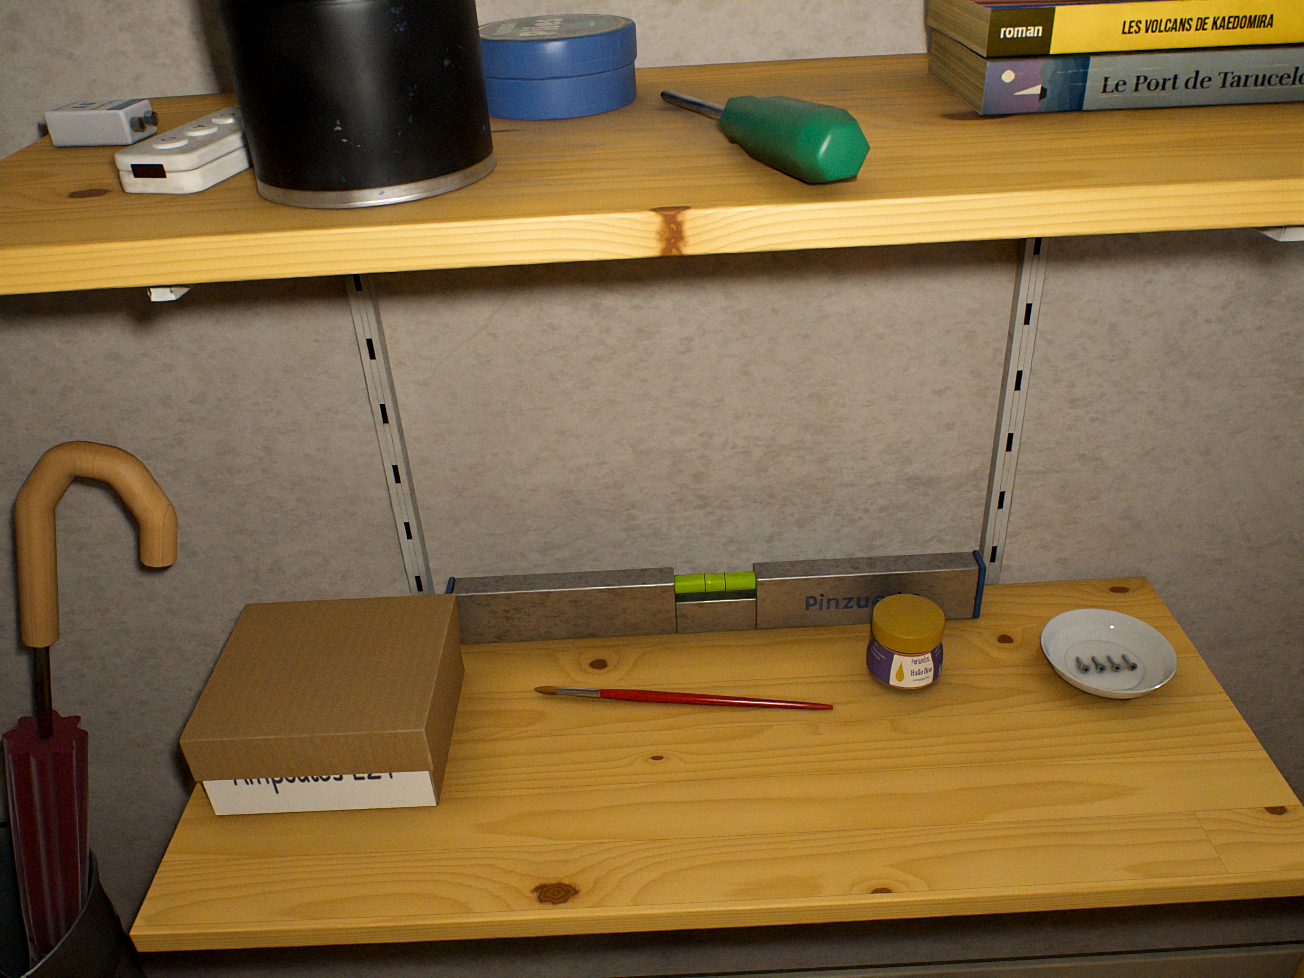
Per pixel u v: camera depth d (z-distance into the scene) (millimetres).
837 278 717
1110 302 729
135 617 857
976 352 748
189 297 715
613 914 598
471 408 763
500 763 700
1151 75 475
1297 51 470
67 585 839
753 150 431
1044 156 426
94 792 962
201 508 804
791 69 603
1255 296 729
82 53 633
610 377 753
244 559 829
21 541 669
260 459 782
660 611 792
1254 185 386
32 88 643
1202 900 602
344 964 1100
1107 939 1103
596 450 784
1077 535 832
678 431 776
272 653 700
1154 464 799
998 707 721
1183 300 730
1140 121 467
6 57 633
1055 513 820
